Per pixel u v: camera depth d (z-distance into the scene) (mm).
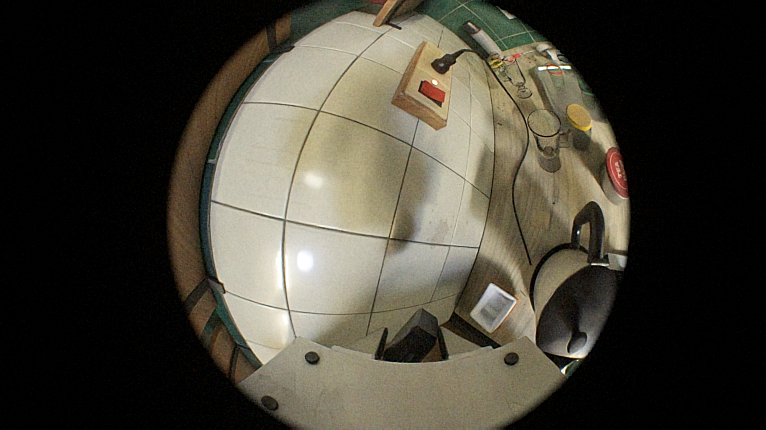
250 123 73
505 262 266
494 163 333
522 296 197
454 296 335
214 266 63
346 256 175
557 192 160
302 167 130
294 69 75
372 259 194
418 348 56
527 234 228
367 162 167
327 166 144
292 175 126
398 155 186
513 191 271
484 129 293
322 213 151
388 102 161
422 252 238
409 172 199
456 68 214
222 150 55
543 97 124
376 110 157
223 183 69
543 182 195
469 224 299
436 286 282
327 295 167
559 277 66
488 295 255
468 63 240
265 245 117
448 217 256
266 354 96
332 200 155
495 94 294
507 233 278
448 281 299
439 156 223
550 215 177
